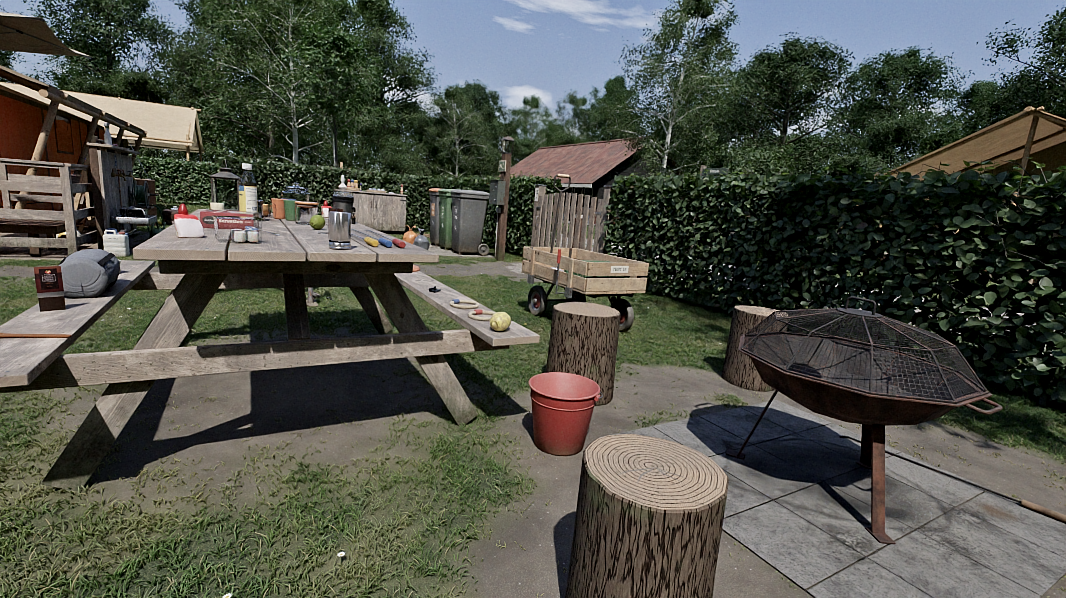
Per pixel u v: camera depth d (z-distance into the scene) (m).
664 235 5.606
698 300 5.050
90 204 6.198
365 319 3.597
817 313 1.725
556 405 1.805
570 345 2.335
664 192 5.262
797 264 4.054
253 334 3.051
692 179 4.972
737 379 2.818
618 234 5.976
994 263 2.987
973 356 3.140
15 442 1.651
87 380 1.386
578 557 1.033
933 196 3.551
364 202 10.428
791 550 1.433
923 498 1.773
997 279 3.065
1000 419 2.598
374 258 1.492
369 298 3.172
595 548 0.976
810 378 1.513
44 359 1.253
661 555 0.906
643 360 3.148
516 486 1.652
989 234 3.010
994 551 1.504
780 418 2.390
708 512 0.920
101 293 1.879
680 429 2.179
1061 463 2.158
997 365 2.983
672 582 0.921
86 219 6.520
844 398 1.495
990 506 1.752
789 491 1.746
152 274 2.562
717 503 0.938
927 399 1.395
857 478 1.877
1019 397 2.896
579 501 1.058
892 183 3.408
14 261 4.598
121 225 6.159
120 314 3.206
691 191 4.985
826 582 1.315
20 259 4.766
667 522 0.895
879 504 1.546
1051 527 1.656
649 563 0.911
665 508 0.897
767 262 4.338
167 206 13.687
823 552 1.435
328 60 11.817
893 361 1.910
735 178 4.585
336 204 2.586
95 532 1.272
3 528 1.260
